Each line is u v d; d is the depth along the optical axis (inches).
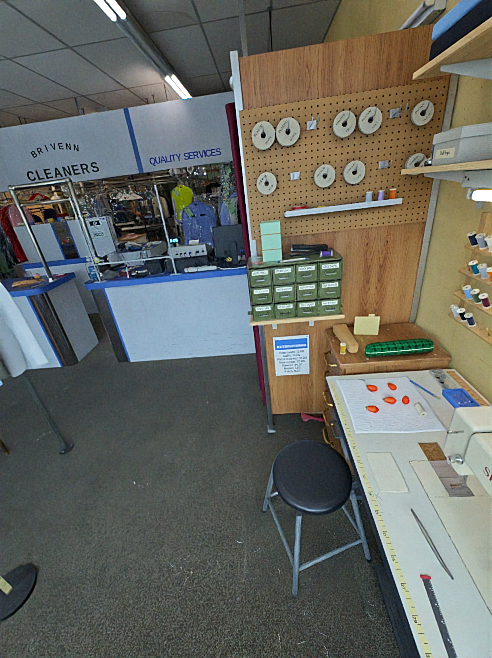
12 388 112.41
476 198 32.03
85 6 80.15
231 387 97.23
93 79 127.16
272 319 53.23
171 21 92.15
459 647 20.48
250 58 42.75
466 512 28.23
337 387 46.99
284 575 49.18
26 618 47.96
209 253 106.60
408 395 43.46
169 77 130.13
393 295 58.94
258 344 69.31
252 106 45.43
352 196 49.90
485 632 20.98
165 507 62.34
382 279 57.48
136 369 114.52
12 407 101.26
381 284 57.97
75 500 66.28
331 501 41.32
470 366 45.44
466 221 43.72
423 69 35.40
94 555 55.40
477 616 21.76
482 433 24.53
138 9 84.29
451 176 38.96
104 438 82.78
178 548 54.82
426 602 22.77
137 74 127.70
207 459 72.25
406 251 54.72
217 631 43.90
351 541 52.58
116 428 85.88
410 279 57.22
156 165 155.16
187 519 59.51
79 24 87.70
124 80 132.42
